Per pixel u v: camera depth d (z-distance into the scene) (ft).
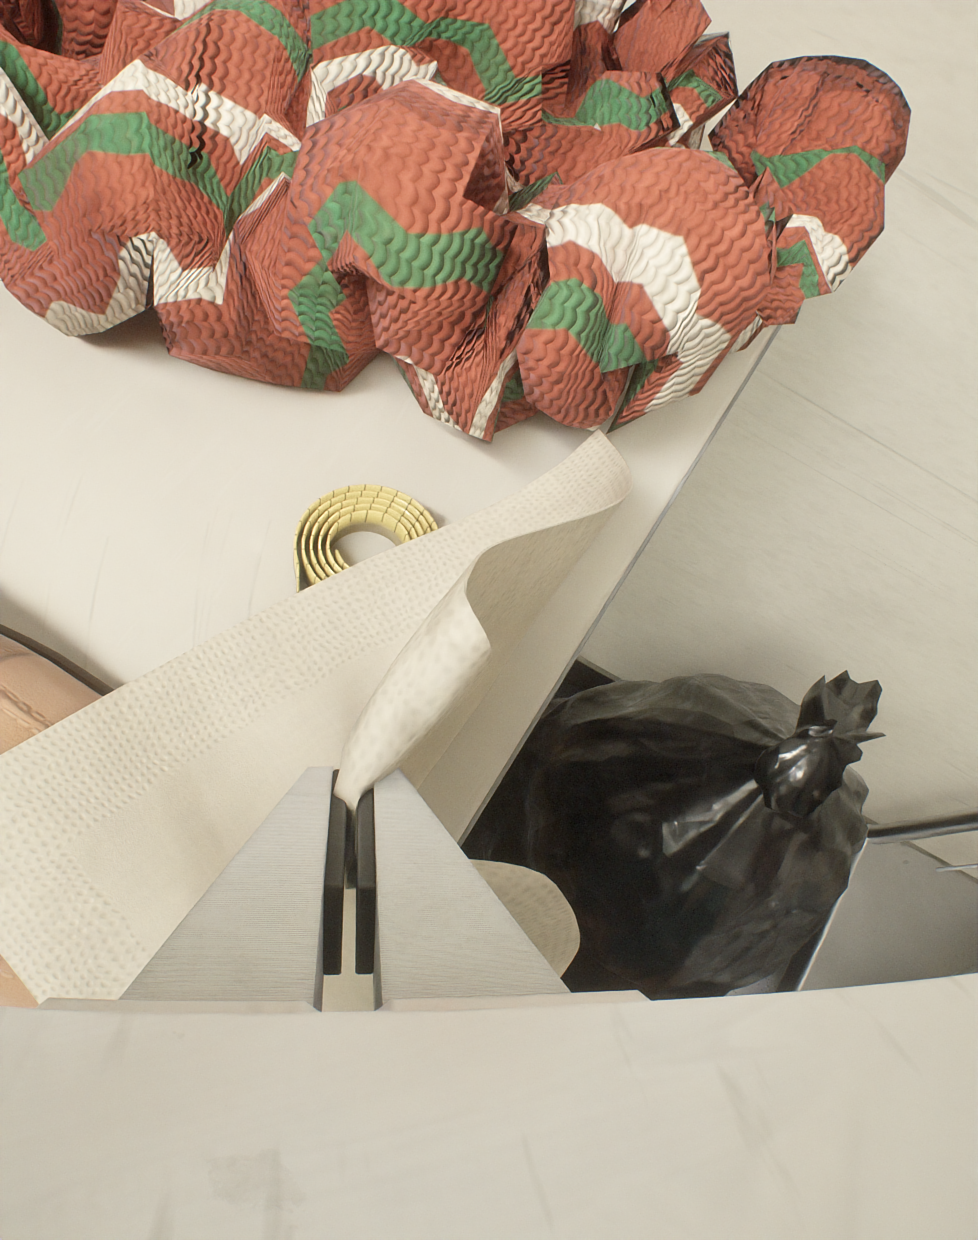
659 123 0.999
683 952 2.278
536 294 0.804
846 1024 0.168
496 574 0.533
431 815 0.376
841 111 0.951
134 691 0.784
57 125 0.874
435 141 0.701
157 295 0.811
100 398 0.984
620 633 3.365
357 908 0.333
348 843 0.392
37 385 0.975
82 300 0.857
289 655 0.860
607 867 2.290
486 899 0.307
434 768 0.912
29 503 0.928
